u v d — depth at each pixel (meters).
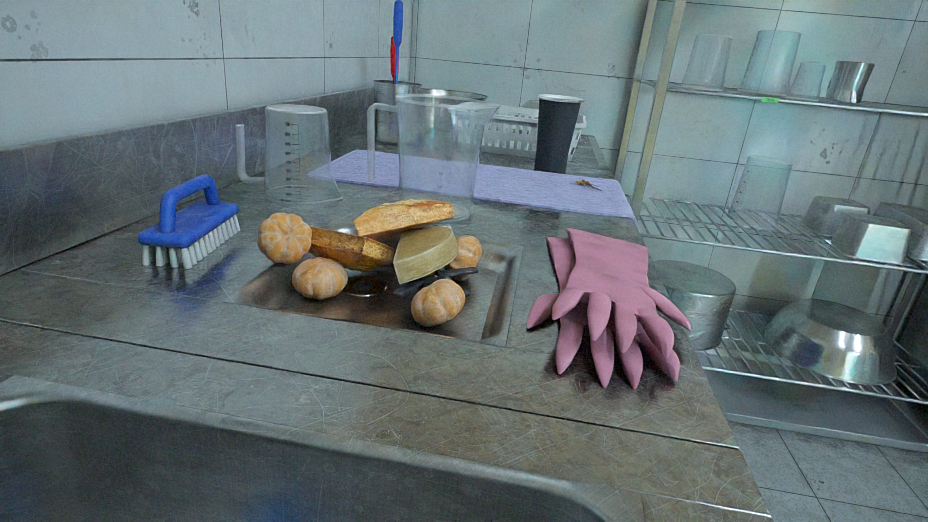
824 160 1.838
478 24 1.858
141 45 0.680
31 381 0.382
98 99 0.627
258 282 0.568
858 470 1.553
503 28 1.849
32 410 0.368
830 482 1.496
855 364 1.622
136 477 0.389
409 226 0.648
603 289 0.550
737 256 2.007
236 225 0.692
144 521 0.405
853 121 1.780
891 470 1.565
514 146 1.367
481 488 0.340
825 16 1.686
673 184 1.949
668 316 0.528
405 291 0.576
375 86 1.350
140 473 0.386
